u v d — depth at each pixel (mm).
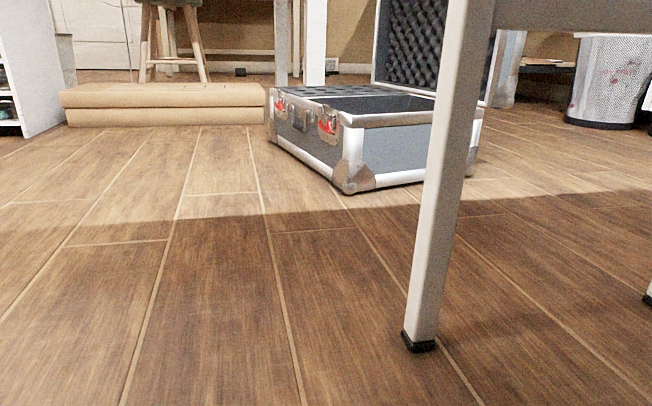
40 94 1206
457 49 276
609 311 453
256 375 353
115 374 349
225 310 436
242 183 822
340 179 778
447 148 303
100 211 672
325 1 1183
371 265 534
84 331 399
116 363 361
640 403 336
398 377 355
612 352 391
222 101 1337
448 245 340
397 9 1133
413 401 331
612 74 1411
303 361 370
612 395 343
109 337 392
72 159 947
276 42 2013
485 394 340
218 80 2817
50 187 770
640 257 573
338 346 389
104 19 3233
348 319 428
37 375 346
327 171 831
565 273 527
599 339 408
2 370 350
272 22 3462
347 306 449
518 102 2152
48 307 432
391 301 460
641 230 659
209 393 333
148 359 366
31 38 1174
